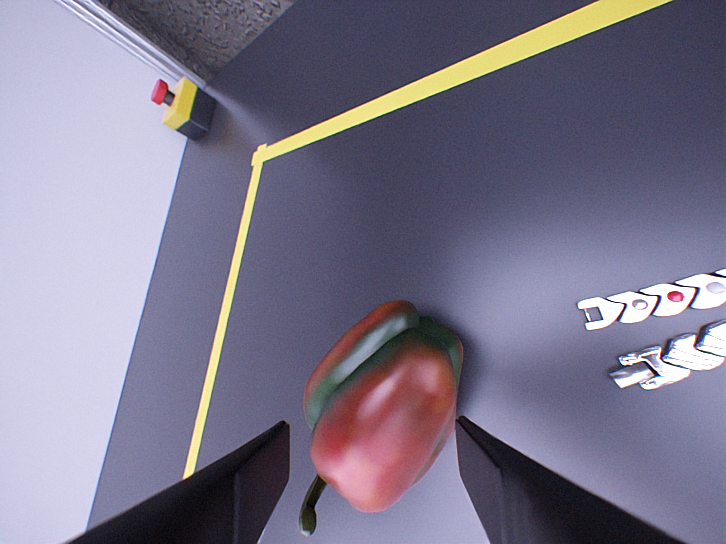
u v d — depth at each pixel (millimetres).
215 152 432
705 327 99
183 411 327
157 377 393
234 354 285
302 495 196
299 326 234
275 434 84
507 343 138
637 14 133
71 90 405
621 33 135
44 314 394
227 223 356
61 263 405
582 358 120
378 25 251
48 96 387
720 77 112
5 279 364
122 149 457
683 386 101
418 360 103
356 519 168
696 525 94
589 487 111
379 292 191
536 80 156
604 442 111
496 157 161
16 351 374
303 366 221
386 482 98
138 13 572
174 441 325
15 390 375
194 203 443
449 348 121
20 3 363
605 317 116
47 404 400
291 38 352
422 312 169
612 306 115
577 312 124
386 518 157
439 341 114
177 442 320
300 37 338
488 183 160
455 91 187
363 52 256
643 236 116
